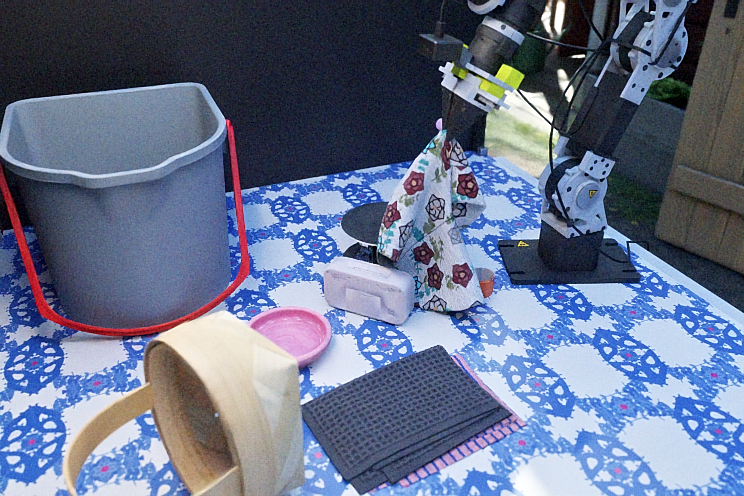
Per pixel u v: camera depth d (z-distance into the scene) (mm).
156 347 607
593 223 1035
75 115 1060
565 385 851
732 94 2316
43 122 1047
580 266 1064
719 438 774
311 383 854
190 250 921
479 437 770
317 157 1388
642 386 850
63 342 927
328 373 870
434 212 946
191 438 714
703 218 2545
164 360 652
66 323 901
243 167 1332
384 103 1390
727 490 710
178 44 1172
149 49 1157
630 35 924
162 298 928
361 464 729
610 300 1015
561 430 784
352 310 980
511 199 1317
